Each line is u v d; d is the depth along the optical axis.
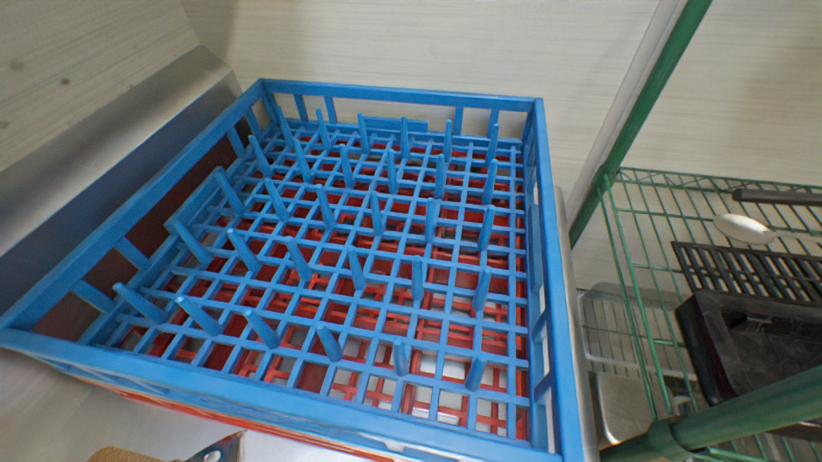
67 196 0.393
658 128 0.547
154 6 0.512
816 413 0.216
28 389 0.378
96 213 0.423
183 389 0.260
